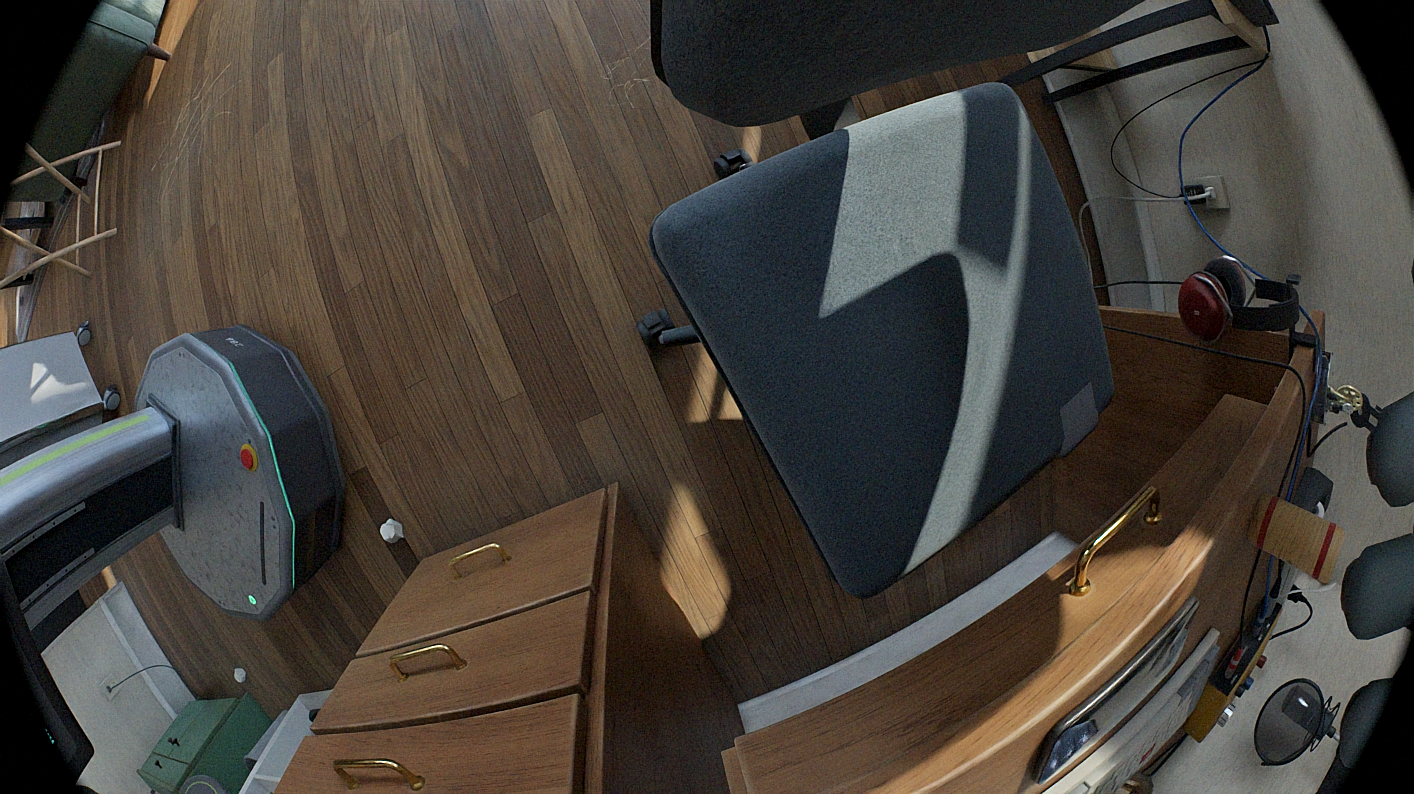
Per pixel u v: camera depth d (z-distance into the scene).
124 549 0.303
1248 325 0.276
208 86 0.473
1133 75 0.530
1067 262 0.412
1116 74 0.566
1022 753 0.168
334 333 0.727
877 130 0.359
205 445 0.483
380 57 0.609
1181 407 0.566
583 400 0.835
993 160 0.376
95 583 0.594
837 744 0.222
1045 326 0.422
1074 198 0.897
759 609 0.983
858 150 0.358
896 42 0.163
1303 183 0.239
